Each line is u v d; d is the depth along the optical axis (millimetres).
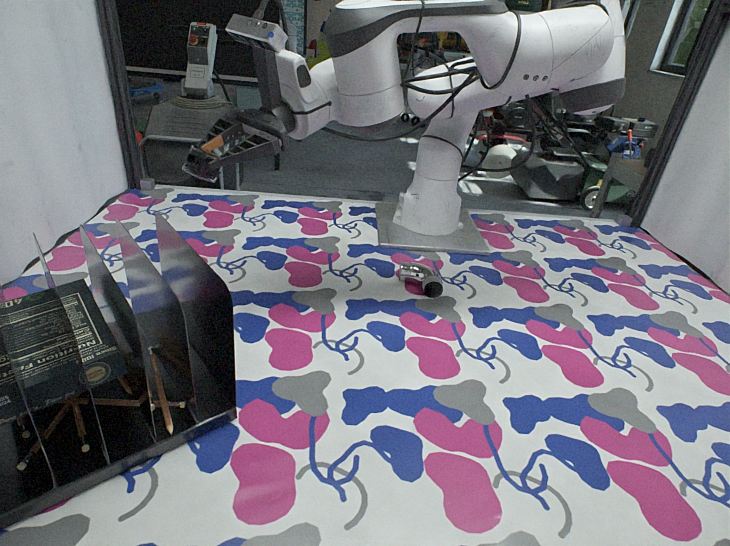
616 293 995
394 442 598
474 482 556
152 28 3297
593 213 1969
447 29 632
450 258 1072
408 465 569
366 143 4873
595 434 640
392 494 533
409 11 607
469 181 4030
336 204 1304
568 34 638
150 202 1203
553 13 650
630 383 740
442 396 678
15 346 513
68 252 945
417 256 1066
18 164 843
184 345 520
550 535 506
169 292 512
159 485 518
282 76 660
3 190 814
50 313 569
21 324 550
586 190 3556
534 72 656
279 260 993
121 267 912
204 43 2390
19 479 486
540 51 640
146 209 1163
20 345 518
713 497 567
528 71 654
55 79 927
